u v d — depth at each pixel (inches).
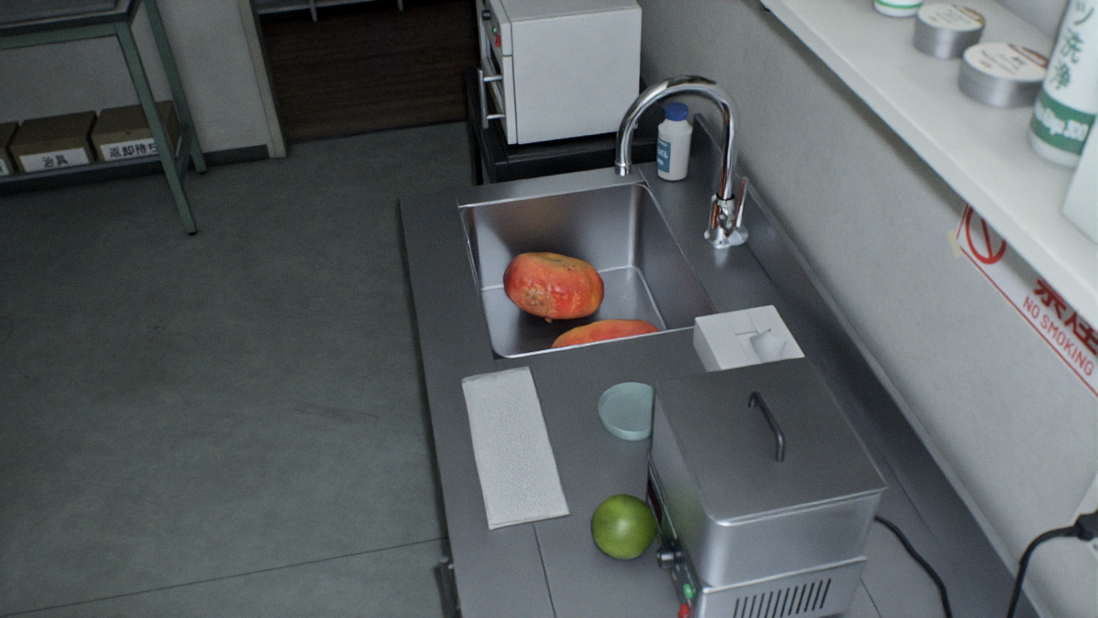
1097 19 20.67
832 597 36.17
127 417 92.58
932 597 38.00
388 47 160.20
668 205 61.37
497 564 40.15
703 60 63.39
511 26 60.30
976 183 22.64
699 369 49.14
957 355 38.23
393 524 81.22
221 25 118.29
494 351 50.92
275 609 74.93
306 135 136.73
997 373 35.63
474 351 50.91
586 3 62.28
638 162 67.26
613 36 62.13
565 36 61.44
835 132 45.93
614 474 43.82
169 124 117.03
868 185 43.48
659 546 40.56
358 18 171.00
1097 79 21.28
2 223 121.53
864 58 28.19
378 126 137.99
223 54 120.79
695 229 59.13
